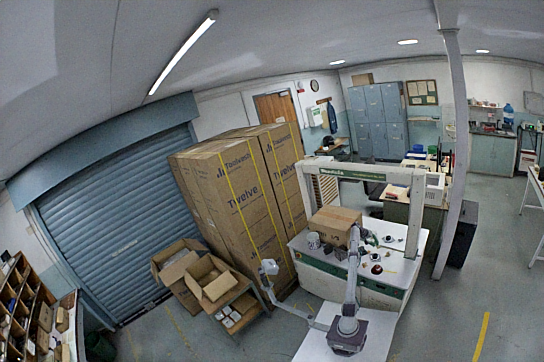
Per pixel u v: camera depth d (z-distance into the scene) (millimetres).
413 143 4092
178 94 2049
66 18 188
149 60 760
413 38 1416
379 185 2766
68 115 794
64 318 962
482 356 571
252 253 1712
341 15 819
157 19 446
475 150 2647
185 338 1719
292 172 1930
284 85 3496
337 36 1288
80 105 788
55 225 1387
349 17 857
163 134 2254
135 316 2011
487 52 1626
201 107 2556
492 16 404
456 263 1505
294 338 1569
